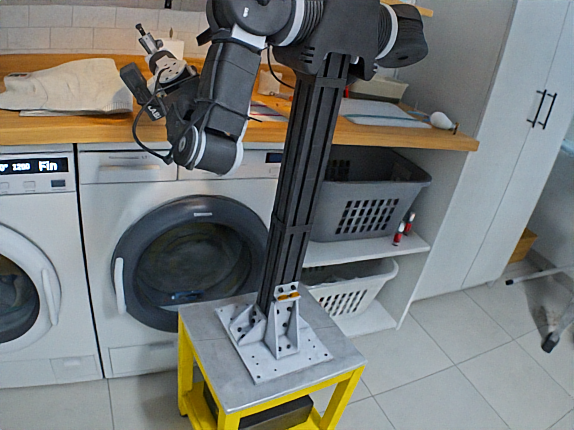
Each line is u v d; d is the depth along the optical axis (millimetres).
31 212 845
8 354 1008
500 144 1460
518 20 1178
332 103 669
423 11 1371
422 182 1347
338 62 622
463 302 1939
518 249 2307
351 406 1302
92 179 865
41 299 920
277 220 776
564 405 1361
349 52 593
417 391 1393
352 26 571
